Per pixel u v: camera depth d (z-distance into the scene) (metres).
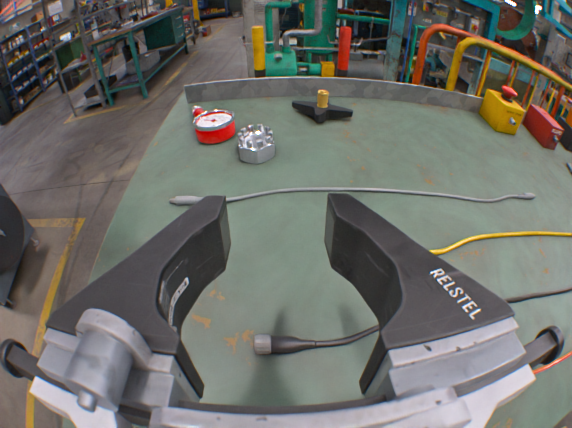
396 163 0.350
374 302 0.088
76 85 3.599
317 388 0.178
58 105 3.033
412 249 0.080
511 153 0.384
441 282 0.066
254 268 0.251
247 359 0.195
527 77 1.939
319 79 0.457
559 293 0.198
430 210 0.294
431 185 0.322
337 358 0.194
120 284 0.066
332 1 1.896
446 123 0.434
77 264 1.210
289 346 0.191
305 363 0.193
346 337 0.202
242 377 0.185
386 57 2.172
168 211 0.300
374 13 2.958
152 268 0.073
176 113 0.461
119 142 1.992
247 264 0.254
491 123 0.440
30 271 1.149
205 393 0.175
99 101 2.473
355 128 0.407
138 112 2.343
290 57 1.957
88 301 0.058
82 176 1.723
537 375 0.144
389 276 0.078
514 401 0.136
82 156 1.913
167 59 2.953
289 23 2.695
